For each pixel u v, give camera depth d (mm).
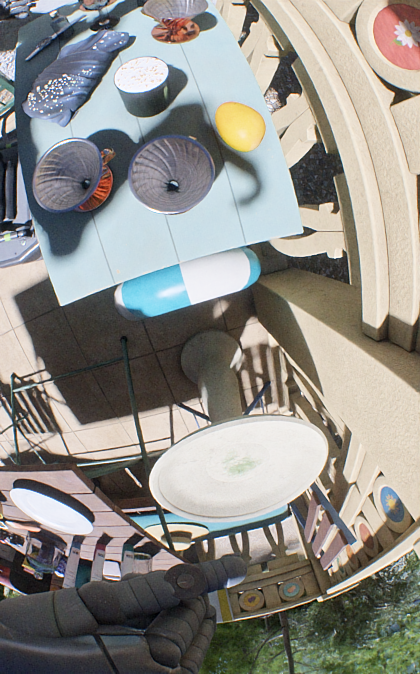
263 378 1163
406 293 248
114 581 1043
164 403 1158
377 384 296
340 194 333
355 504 493
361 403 352
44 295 891
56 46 164
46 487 332
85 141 237
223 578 62
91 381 1072
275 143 338
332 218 393
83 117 277
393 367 260
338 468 644
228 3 171
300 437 487
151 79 201
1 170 429
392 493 340
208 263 505
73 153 259
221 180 362
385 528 342
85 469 1320
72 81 202
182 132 319
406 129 135
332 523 451
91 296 923
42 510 362
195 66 256
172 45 224
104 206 356
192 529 1080
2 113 488
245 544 1248
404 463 235
